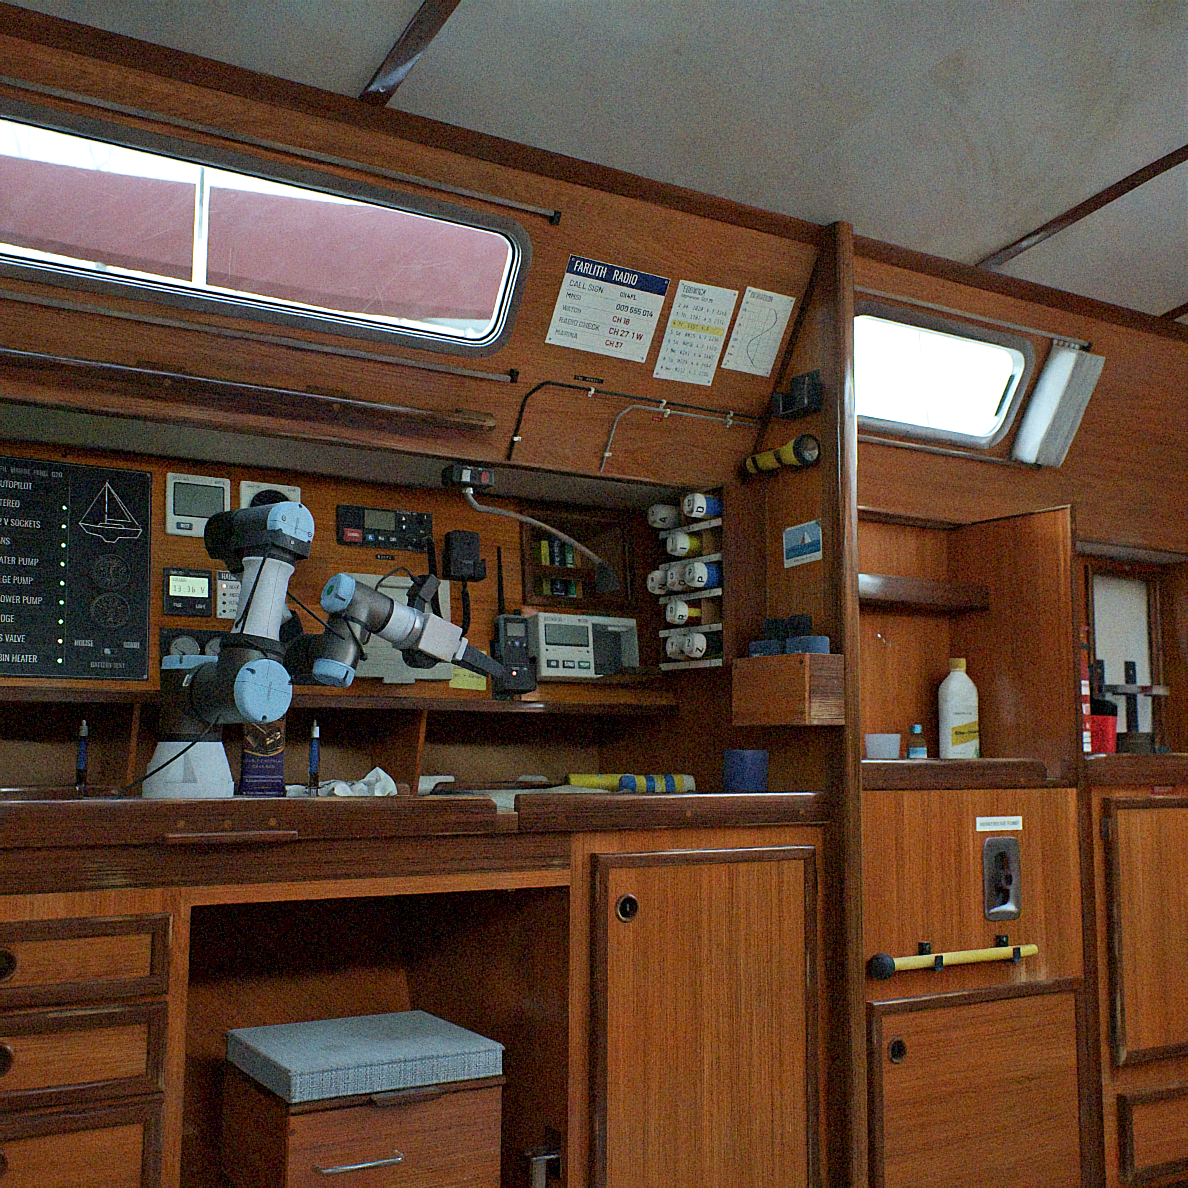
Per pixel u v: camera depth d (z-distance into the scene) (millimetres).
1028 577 2746
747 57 1893
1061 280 2665
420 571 2463
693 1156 2073
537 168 2092
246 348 2015
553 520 2673
